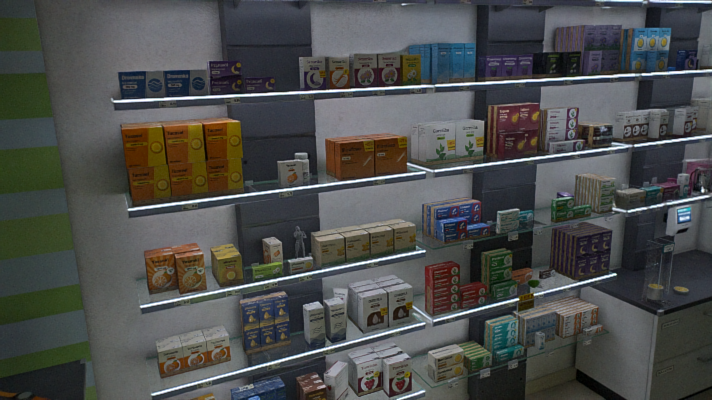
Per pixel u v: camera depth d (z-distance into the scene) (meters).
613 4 2.223
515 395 2.704
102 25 1.682
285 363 1.915
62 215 1.723
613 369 2.716
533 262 2.681
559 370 2.928
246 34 1.793
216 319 2.037
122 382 1.936
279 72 1.865
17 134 1.628
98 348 1.876
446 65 1.984
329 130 2.075
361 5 2.026
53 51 1.642
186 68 1.810
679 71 2.545
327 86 1.821
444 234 2.126
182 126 1.626
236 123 1.692
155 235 1.879
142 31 1.732
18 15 1.570
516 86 2.099
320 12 1.965
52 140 1.669
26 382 1.491
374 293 2.074
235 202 1.718
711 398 2.791
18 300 1.721
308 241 2.044
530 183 2.467
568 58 2.211
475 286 2.283
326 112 2.054
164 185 1.640
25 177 1.659
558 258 2.593
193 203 1.662
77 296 1.792
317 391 2.035
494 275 2.348
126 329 1.903
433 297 2.177
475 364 2.344
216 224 1.962
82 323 1.816
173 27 1.768
